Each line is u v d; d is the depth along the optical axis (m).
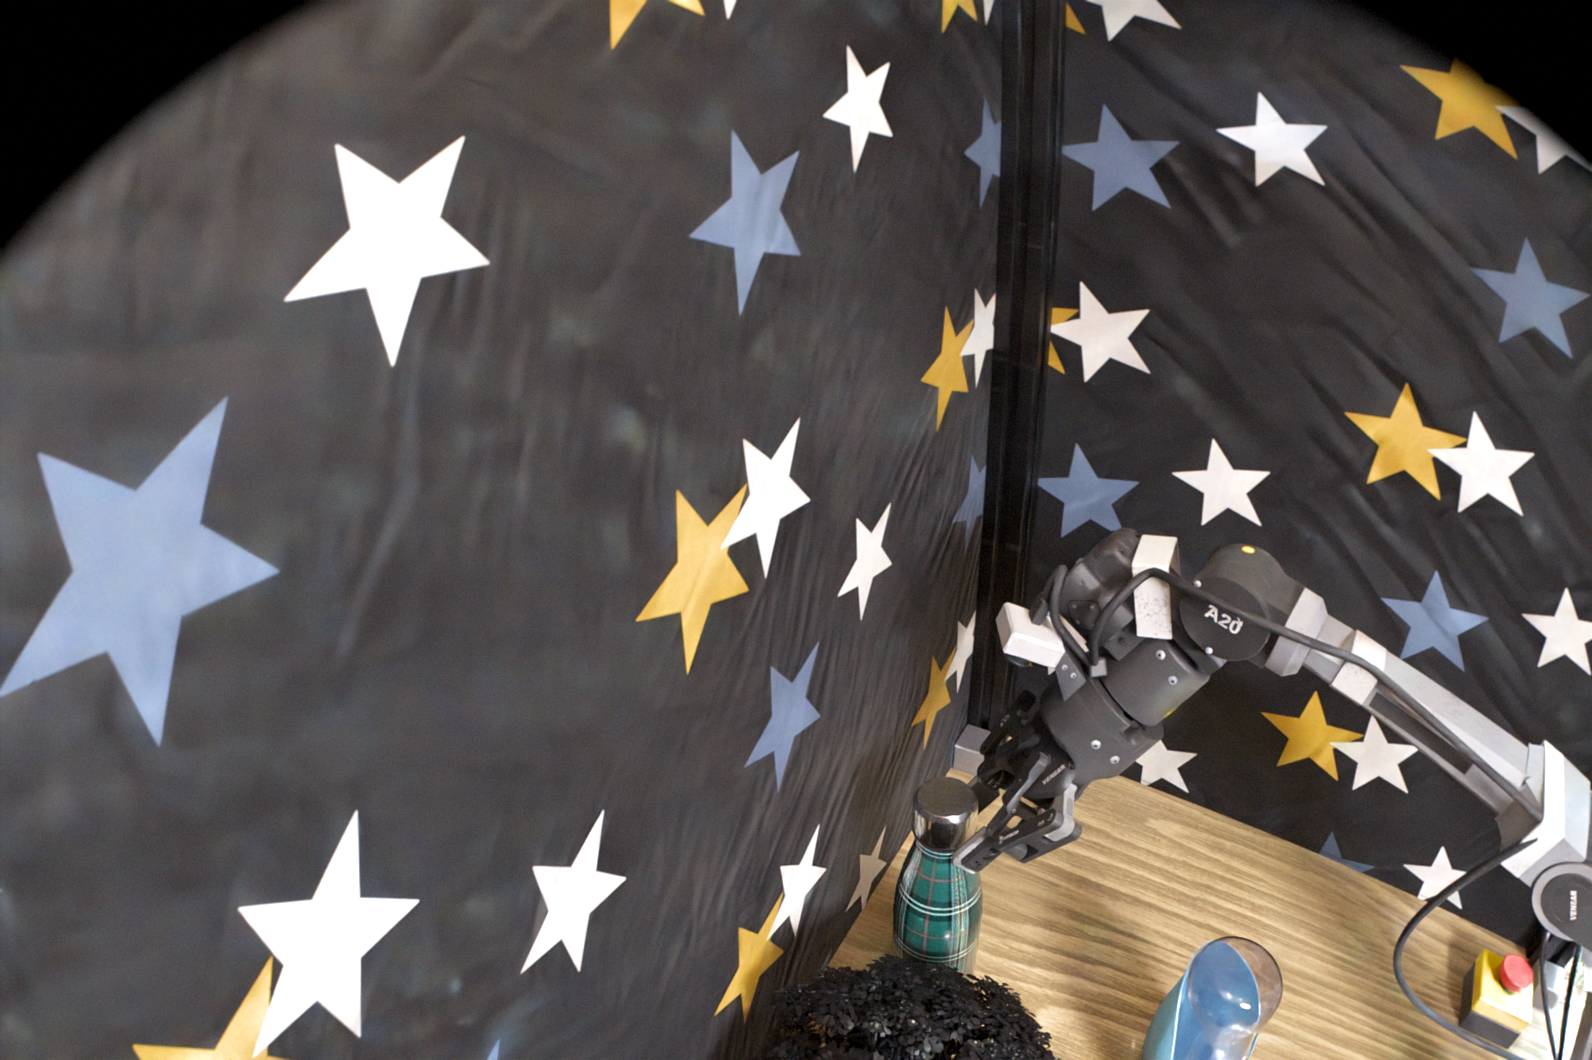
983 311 0.684
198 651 0.250
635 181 0.309
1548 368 0.509
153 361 0.182
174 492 0.214
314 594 0.284
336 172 0.195
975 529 0.876
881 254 0.508
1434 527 0.685
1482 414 0.579
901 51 0.401
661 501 0.441
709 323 0.405
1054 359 0.751
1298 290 0.588
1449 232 0.471
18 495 0.164
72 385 0.162
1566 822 0.464
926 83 0.442
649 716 0.514
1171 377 0.712
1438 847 0.930
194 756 0.264
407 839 0.380
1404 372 0.593
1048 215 0.613
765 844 0.718
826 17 0.331
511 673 0.399
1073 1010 0.924
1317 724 0.909
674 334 0.387
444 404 0.295
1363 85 0.404
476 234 0.261
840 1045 0.664
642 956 0.610
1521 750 0.486
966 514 0.838
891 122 0.437
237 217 0.176
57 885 0.228
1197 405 0.721
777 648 0.616
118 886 0.252
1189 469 0.775
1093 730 0.621
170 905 0.276
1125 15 0.446
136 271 0.159
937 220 0.547
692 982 0.691
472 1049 0.476
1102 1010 0.923
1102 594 0.578
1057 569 0.565
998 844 0.682
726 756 0.612
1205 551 0.832
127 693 0.230
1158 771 1.063
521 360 0.316
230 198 0.170
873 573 0.705
